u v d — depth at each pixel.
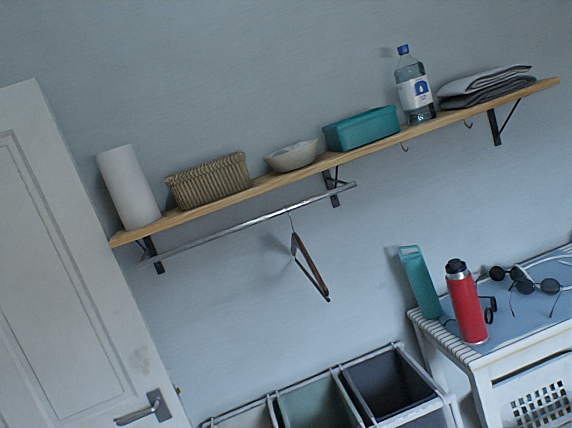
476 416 1.849
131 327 1.375
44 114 1.235
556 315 1.361
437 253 1.693
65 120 1.397
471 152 1.647
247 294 1.593
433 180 1.640
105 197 1.456
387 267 1.668
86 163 1.429
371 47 1.520
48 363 1.344
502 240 1.731
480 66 1.597
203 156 1.487
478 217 1.697
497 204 1.701
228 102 1.471
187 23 1.409
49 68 1.365
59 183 1.270
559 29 1.624
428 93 1.419
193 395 1.623
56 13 1.343
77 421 1.391
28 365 1.337
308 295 1.633
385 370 1.663
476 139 1.642
